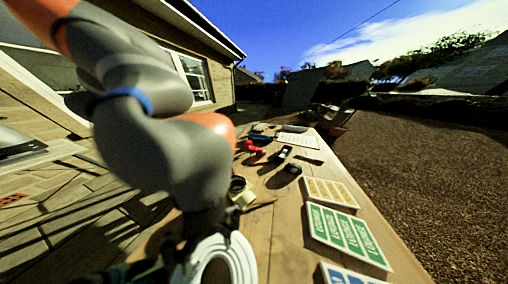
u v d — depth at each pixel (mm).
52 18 129
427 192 953
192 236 155
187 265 152
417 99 3774
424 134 2118
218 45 2206
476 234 678
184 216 141
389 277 198
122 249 639
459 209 819
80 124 995
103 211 844
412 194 942
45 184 909
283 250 233
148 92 124
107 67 132
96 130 80
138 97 103
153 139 74
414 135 2080
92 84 280
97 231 724
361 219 286
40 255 621
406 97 4040
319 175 433
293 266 212
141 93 111
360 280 188
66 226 754
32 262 596
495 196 910
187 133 97
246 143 595
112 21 181
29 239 690
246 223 282
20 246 659
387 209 829
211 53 2385
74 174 1037
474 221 747
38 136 831
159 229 272
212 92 2843
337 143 1828
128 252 626
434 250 617
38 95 792
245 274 178
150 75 134
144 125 77
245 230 268
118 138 73
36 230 734
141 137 73
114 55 137
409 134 2130
